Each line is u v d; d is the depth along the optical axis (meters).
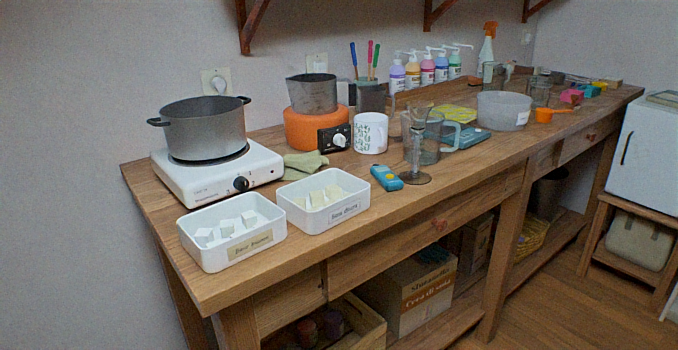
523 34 1.911
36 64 0.769
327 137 0.946
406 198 0.768
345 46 1.267
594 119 1.277
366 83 1.244
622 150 1.471
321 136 0.940
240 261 0.599
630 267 1.624
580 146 1.327
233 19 1.011
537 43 2.015
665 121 1.315
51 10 0.753
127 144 0.950
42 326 0.946
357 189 0.754
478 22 1.662
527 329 1.516
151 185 0.841
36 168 0.834
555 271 1.828
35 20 0.740
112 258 1.018
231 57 1.044
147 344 1.172
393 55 1.414
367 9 1.271
